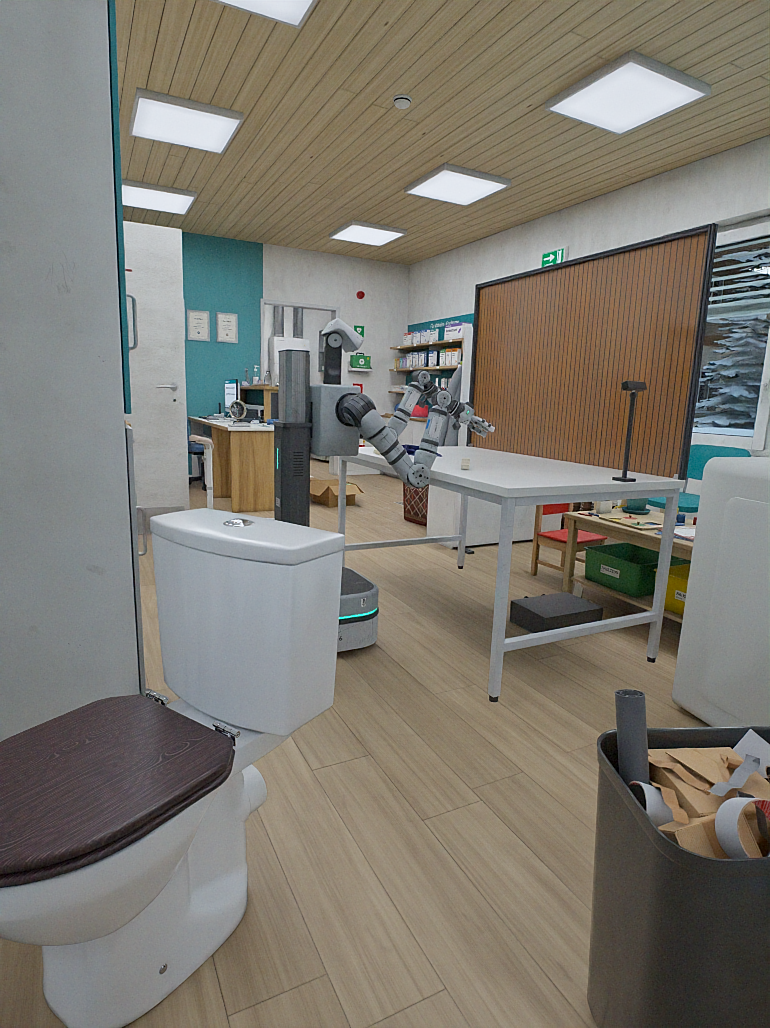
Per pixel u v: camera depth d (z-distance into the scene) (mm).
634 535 2732
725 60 2866
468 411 2267
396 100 3361
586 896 1238
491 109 3474
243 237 6563
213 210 5611
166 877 911
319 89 3312
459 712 1967
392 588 3231
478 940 1128
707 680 1870
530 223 5621
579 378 2713
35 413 1225
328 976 1047
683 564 2834
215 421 5675
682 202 4201
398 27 2723
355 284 7416
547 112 3482
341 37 2815
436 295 7166
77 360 1242
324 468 8464
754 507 1695
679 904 729
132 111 3603
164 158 4373
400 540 3416
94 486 1304
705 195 4043
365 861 1316
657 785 887
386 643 2503
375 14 2633
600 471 2447
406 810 1487
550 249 5407
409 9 2590
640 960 798
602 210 4846
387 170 4483
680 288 2222
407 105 3389
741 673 1752
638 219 4542
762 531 1674
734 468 1764
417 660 2350
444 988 1031
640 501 3132
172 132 3826
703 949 729
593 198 4921
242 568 1034
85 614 1345
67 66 1136
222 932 1094
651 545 2686
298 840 1372
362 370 7539
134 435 4056
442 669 2279
